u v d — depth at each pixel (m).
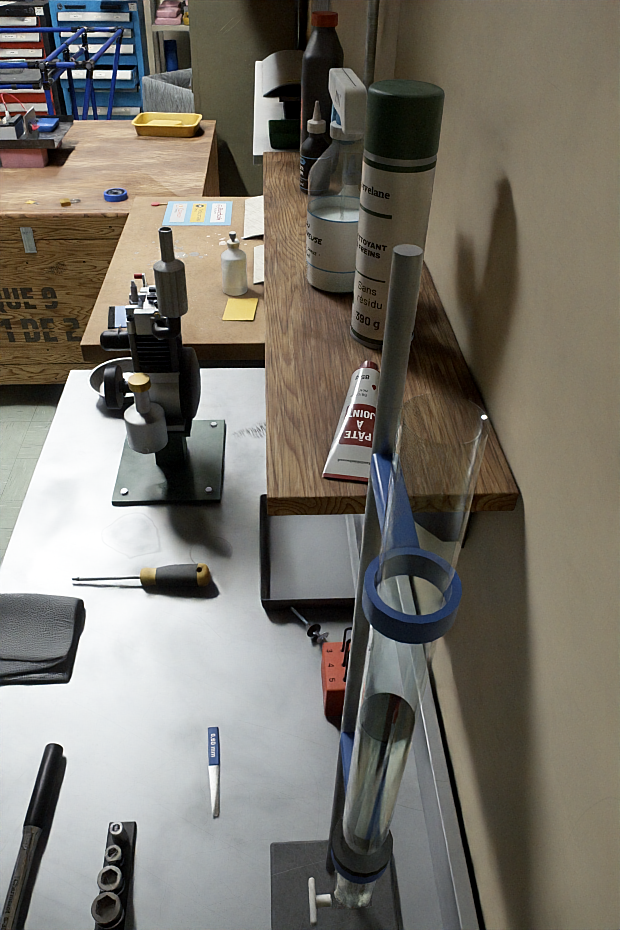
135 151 2.853
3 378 2.750
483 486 0.557
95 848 0.760
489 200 0.621
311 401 0.637
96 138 2.981
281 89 1.721
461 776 0.743
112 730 0.867
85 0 4.742
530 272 0.529
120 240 1.966
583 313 0.441
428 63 0.836
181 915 0.713
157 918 0.710
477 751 0.684
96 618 0.994
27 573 1.052
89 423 1.332
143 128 2.986
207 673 0.933
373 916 0.705
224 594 1.034
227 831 0.779
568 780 0.471
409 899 0.731
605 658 0.418
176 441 1.203
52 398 2.909
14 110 5.175
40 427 2.761
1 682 0.911
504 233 0.585
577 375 0.452
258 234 1.981
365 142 0.601
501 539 0.607
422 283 0.822
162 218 2.093
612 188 0.398
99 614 0.999
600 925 0.421
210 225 2.061
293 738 0.867
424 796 0.797
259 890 0.734
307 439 0.595
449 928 0.683
